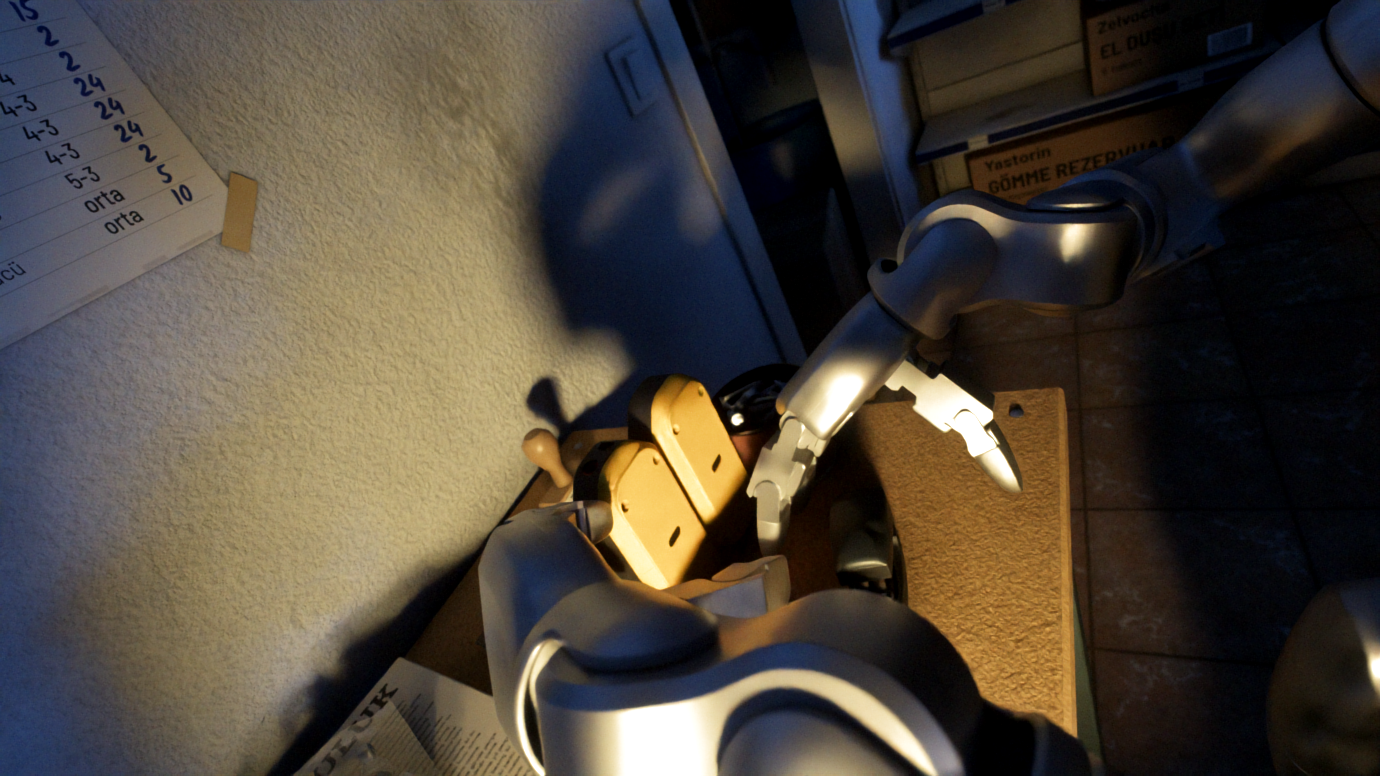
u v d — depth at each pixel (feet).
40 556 1.238
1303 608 3.585
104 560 1.315
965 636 1.172
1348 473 4.061
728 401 1.770
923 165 7.674
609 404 2.678
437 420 1.991
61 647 1.251
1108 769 0.403
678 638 0.491
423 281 1.992
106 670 1.303
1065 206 0.963
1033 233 0.971
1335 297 5.192
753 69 8.776
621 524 1.236
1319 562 3.733
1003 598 1.199
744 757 0.404
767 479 1.260
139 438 1.379
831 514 1.328
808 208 6.708
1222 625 3.684
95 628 1.295
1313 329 5.036
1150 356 5.515
